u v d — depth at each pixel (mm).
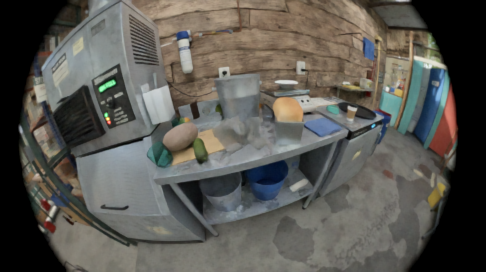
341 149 595
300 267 507
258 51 841
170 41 659
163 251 665
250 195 871
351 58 974
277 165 881
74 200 282
